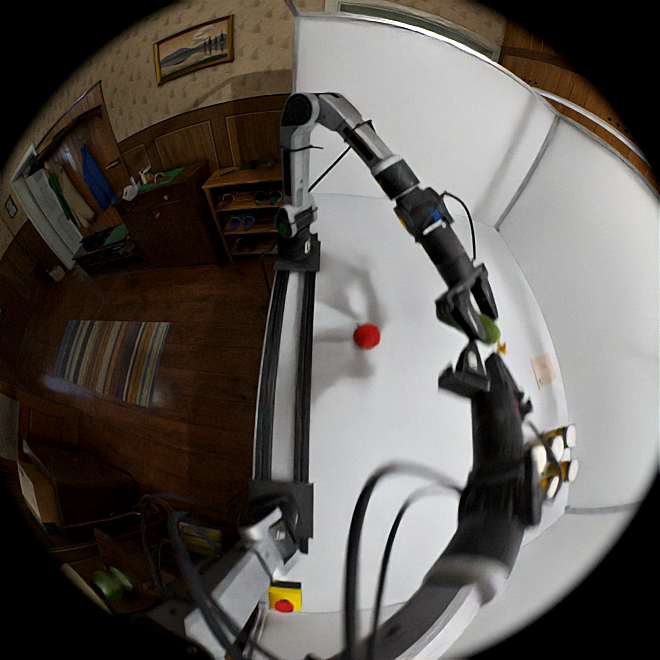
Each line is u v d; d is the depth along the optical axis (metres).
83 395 1.061
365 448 0.415
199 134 0.937
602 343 0.319
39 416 0.484
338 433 0.428
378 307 0.580
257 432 0.390
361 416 0.447
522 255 0.732
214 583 0.071
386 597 0.216
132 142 0.773
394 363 0.509
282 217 0.449
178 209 1.150
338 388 0.474
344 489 0.371
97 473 0.599
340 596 0.224
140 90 0.415
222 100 0.748
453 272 0.277
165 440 1.070
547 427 0.420
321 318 0.553
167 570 0.231
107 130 0.543
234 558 0.118
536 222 0.601
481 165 0.607
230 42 0.347
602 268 0.300
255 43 0.406
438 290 0.627
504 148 0.492
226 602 0.054
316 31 0.206
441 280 0.648
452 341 0.546
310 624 0.143
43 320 1.290
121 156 0.829
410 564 0.270
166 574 0.213
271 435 0.406
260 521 0.187
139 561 0.204
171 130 0.832
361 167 0.724
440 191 0.779
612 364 0.263
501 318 0.600
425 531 0.316
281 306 0.527
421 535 0.311
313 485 0.344
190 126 0.858
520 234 0.721
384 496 0.364
